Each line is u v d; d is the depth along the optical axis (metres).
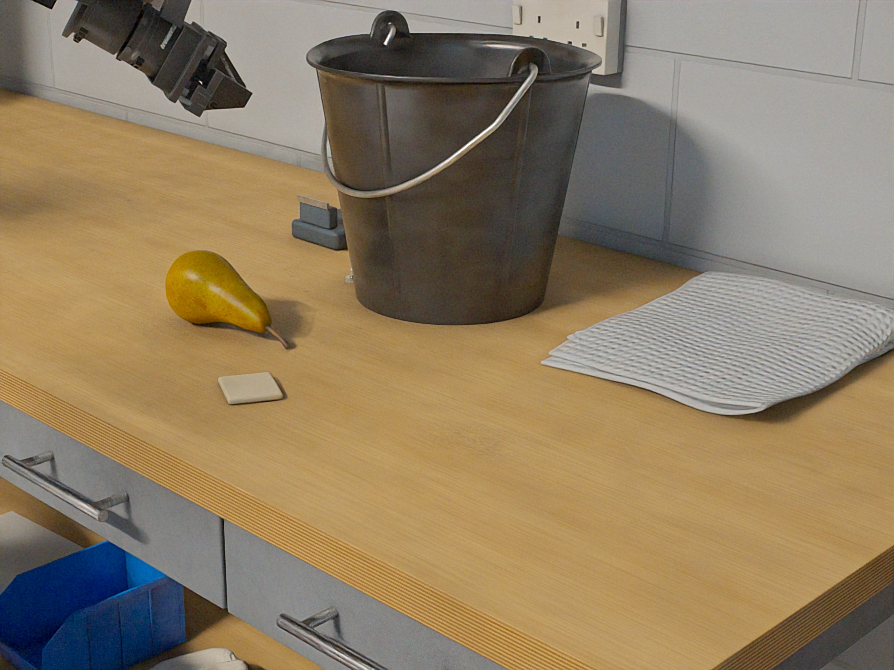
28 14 2.613
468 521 1.101
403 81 1.391
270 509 1.123
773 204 1.624
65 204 1.950
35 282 1.631
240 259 1.727
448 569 1.031
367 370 1.393
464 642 0.998
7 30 2.677
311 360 1.416
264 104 2.207
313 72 2.112
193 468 1.186
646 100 1.711
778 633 0.973
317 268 1.699
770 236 1.636
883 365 1.430
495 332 1.501
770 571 1.037
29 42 2.634
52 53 2.589
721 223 1.678
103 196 1.993
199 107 1.337
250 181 2.087
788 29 1.559
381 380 1.370
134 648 2.121
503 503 1.131
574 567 1.037
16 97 2.649
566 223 1.843
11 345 1.441
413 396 1.334
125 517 1.367
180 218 1.894
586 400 1.332
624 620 0.970
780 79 1.580
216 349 1.440
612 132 1.757
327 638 1.120
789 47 1.563
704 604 0.992
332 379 1.370
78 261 1.709
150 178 2.093
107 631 2.077
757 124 1.613
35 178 2.082
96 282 1.635
